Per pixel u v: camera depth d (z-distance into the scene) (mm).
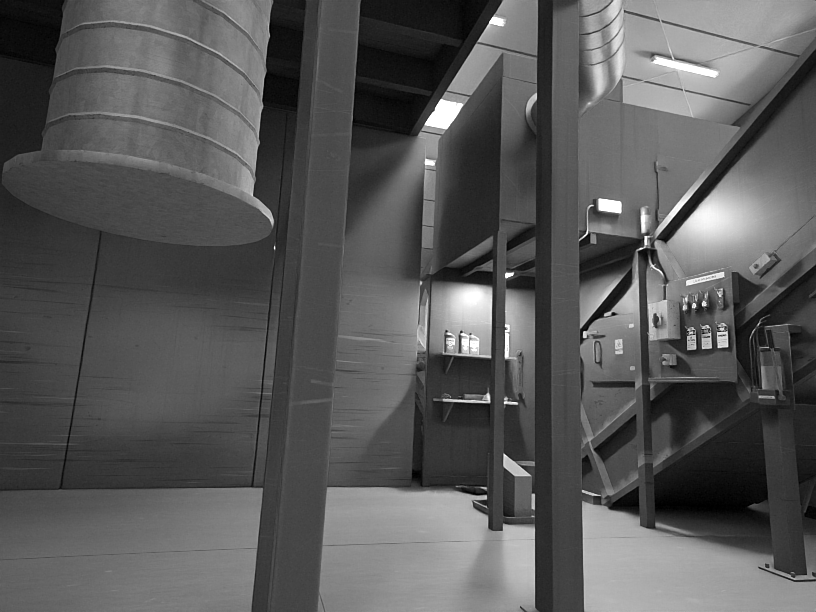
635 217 4008
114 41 956
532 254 4537
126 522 3161
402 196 5134
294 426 682
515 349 5208
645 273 3955
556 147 2336
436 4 3877
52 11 3833
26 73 4379
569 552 2062
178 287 4443
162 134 952
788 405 2818
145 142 938
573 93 2406
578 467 2128
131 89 945
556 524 2065
